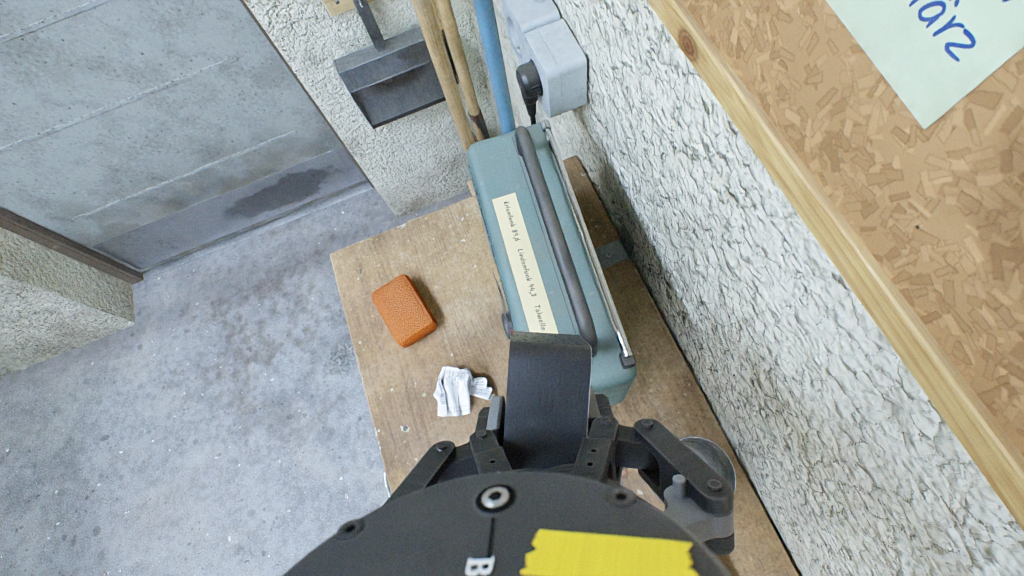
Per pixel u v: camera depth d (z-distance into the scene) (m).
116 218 1.543
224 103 1.337
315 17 1.035
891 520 0.309
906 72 0.167
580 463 0.192
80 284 1.577
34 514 1.538
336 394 1.554
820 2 0.190
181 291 1.761
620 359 0.413
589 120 0.586
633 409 0.561
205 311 1.719
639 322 0.595
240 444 1.536
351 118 1.297
